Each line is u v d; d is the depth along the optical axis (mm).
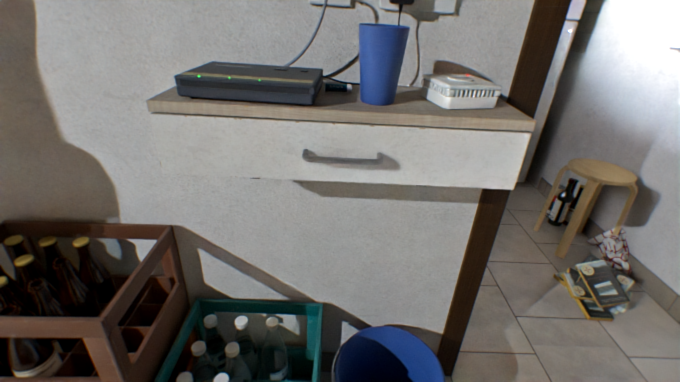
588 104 2033
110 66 704
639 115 1691
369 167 575
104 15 660
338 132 546
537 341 1321
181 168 572
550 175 2357
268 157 564
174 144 552
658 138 1587
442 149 562
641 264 1634
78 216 871
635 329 1401
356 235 910
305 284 989
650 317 1463
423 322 1068
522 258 1764
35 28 669
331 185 839
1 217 869
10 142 777
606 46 1919
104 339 627
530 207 2236
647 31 1670
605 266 1435
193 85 521
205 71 554
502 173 584
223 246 921
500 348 1283
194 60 700
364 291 1004
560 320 1419
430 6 649
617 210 1794
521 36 687
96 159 799
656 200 1583
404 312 1047
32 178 820
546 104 2204
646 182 1637
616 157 1815
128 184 830
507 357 1252
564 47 2045
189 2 651
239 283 983
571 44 2207
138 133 771
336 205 866
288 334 1086
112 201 852
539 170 2485
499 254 1782
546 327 1383
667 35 1568
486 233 894
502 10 665
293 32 678
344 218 884
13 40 679
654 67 1624
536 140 2319
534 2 655
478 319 1398
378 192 850
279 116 532
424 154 565
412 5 648
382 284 992
